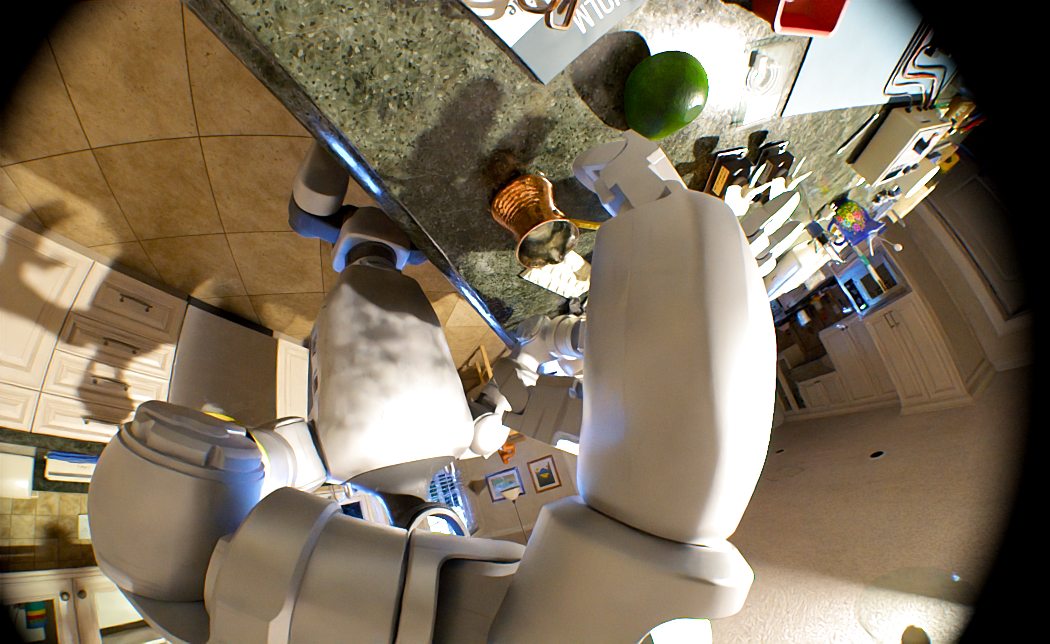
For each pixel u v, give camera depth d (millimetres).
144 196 524
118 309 593
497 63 138
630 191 66
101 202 415
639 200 61
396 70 126
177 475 53
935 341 648
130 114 298
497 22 108
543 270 383
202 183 636
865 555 490
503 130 191
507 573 64
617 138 215
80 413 386
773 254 176
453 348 2676
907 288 821
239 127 556
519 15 105
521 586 52
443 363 364
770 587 779
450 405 340
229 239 893
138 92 269
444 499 3671
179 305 892
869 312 1247
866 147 197
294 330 1636
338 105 134
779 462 2044
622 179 72
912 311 816
